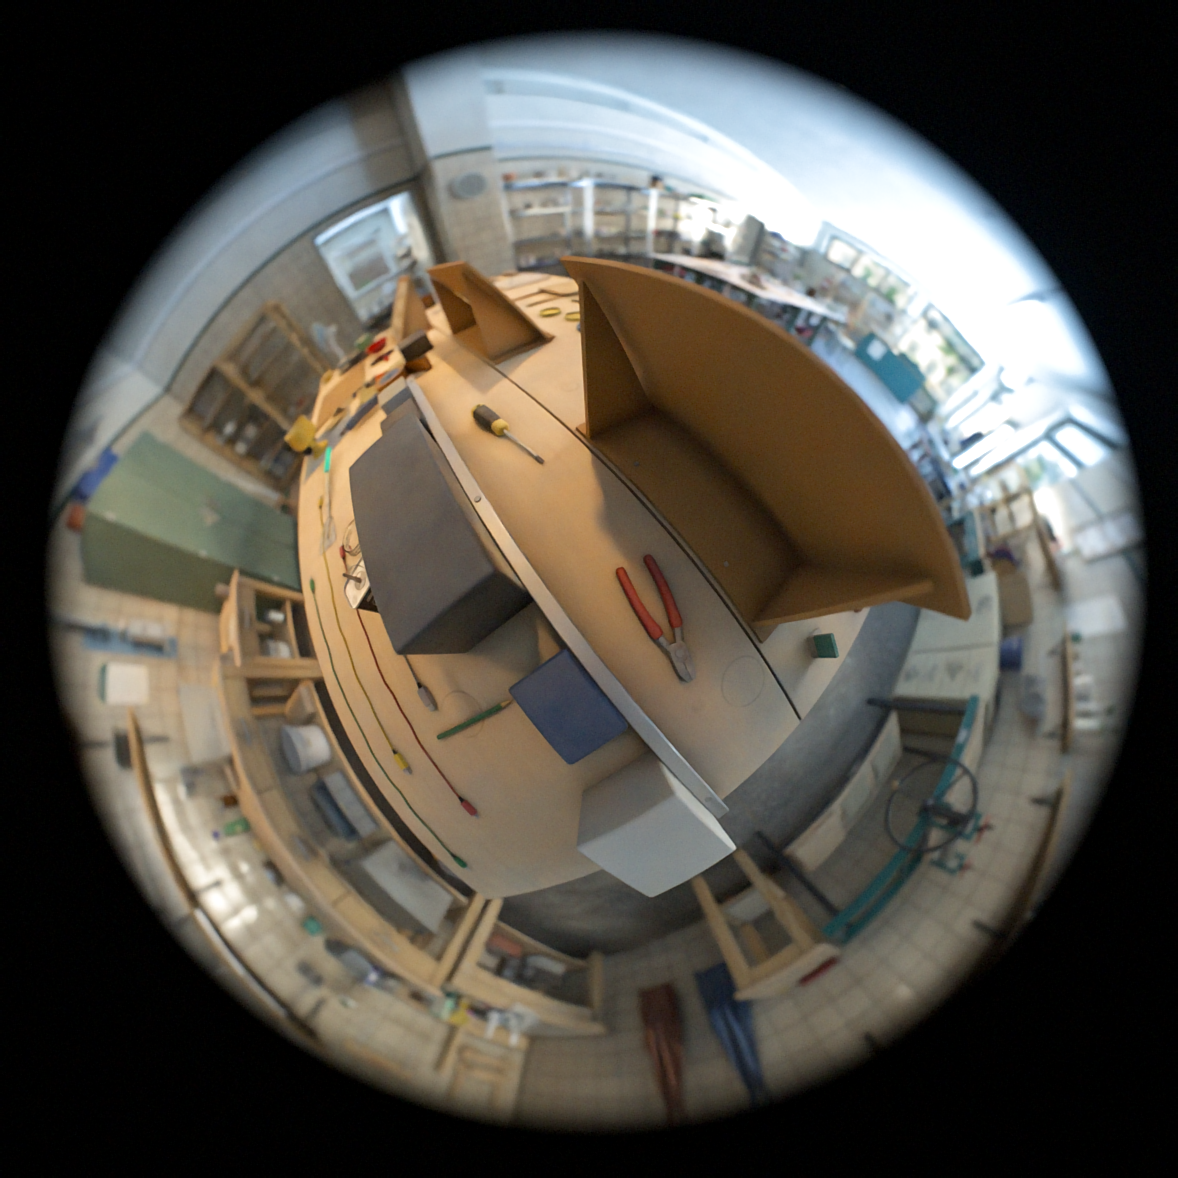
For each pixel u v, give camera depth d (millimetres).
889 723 703
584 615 346
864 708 977
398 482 228
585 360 246
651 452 392
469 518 234
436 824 265
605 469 393
